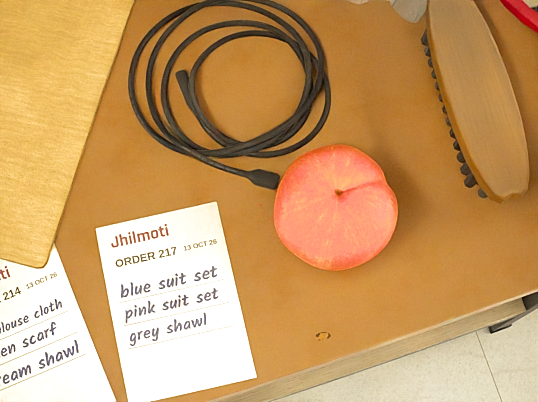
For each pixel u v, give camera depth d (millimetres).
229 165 619
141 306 587
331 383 1311
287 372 575
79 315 585
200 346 580
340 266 553
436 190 614
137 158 620
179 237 602
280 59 644
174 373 574
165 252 599
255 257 599
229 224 606
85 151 621
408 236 604
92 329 583
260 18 655
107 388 570
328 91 631
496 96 596
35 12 651
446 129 629
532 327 1338
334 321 586
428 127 629
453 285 594
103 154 621
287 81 639
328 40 649
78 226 604
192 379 573
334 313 588
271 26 643
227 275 594
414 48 648
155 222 605
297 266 597
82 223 605
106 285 591
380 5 659
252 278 594
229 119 629
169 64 637
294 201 540
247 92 636
